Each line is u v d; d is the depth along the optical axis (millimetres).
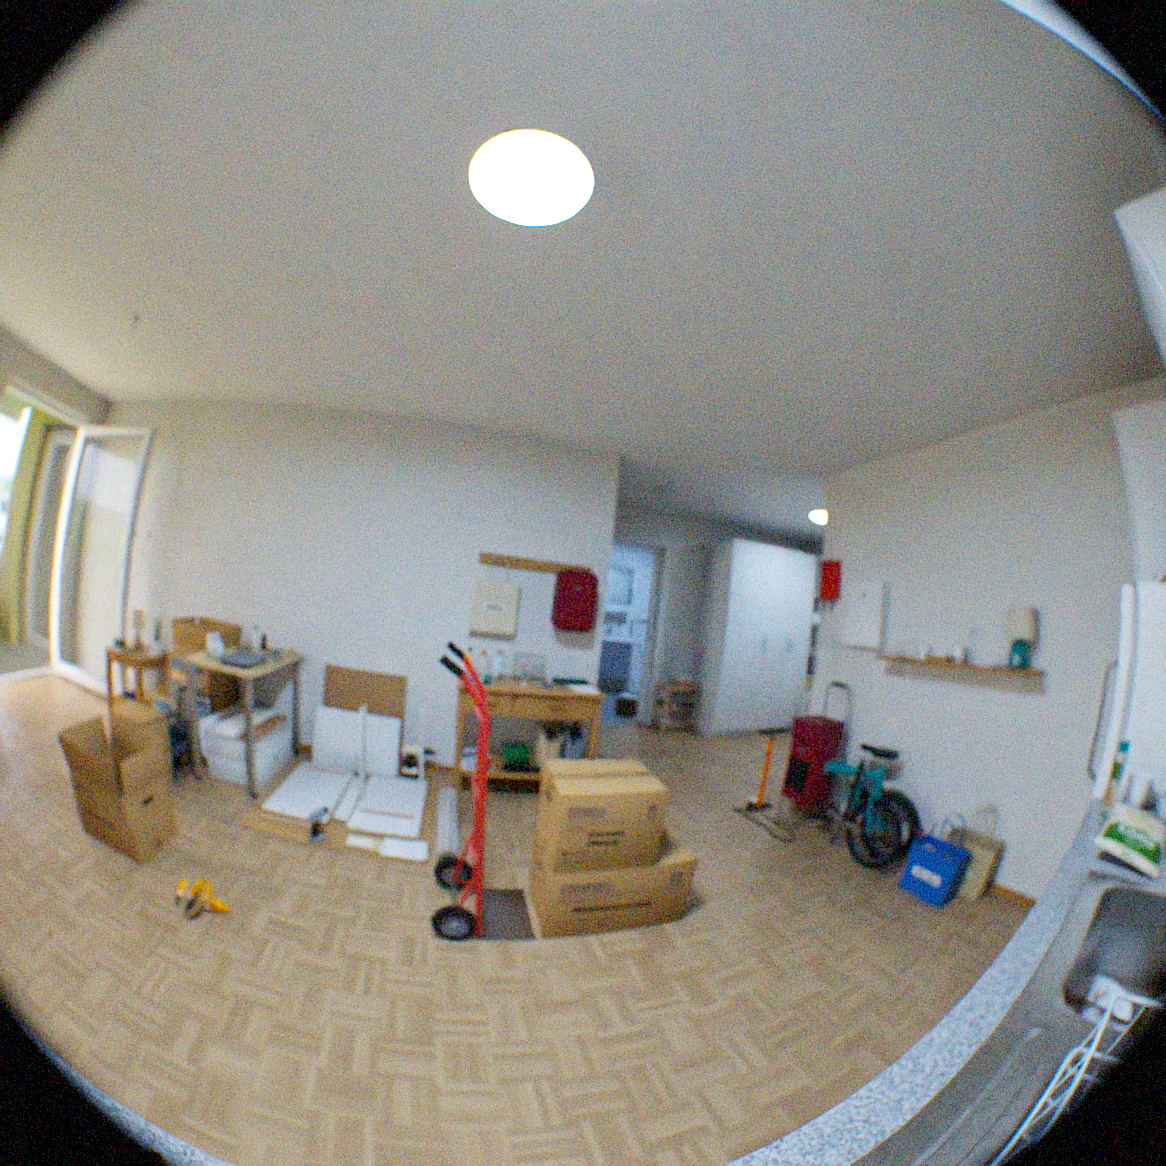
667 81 508
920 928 954
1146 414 448
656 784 1399
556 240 1115
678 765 3316
